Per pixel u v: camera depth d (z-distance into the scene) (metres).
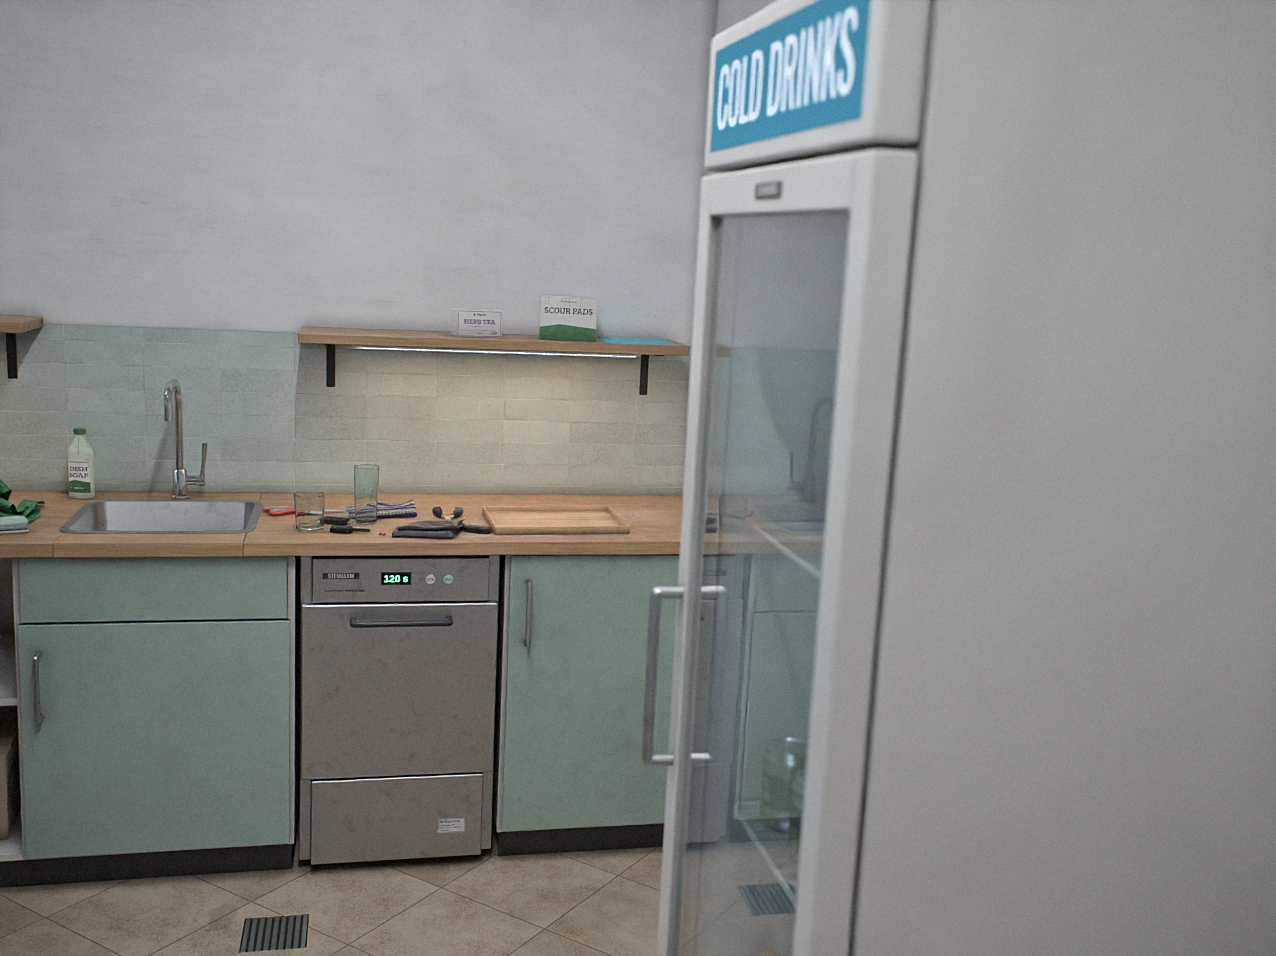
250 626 3.125
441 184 3.595
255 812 3.219
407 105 3.535
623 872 3.394
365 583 3.180
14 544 2.953
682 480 3.910
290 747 3.226
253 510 3.401
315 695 3.206
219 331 3.538
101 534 3.073
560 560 3.260
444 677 3.269
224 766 3.179
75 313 3.459
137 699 3.102
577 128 3.645
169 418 3.282
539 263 3.696
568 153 3.653
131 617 3.062
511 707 3.310
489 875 3.343
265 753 3.195
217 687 3.137
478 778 3.345
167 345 3.517
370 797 3.292
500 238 3.659
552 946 3.026
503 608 3.288
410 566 3.195
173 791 3.164
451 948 2.997
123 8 3.342
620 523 3.430
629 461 3.862
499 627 3.378
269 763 3.202
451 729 3.300
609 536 3.316
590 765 3.389
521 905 3.202
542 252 3.692
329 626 3.179
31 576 2.996
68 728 3.080
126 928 3.023
